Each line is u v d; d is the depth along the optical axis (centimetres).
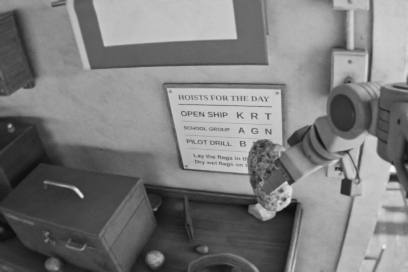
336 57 60.2
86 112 91.7
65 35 79.4
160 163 94.2
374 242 177.3
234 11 57.4
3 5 79.2
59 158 107.2
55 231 71.2
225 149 83.6
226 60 63.3
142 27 64.1
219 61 63.8
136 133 90.5
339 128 39.7
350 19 57.0
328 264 99.4
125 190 77.2
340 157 45.0
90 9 64.6
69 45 80.7
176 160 91.8
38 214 72.3
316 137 45.4
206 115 79.7
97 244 67.5
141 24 63.8
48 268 74.8
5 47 76.9
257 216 87.3
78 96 89.3
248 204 91.5
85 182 81.4
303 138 50.0
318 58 65.4
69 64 84.1
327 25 61.1
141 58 68.2
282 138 77.2
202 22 60.3
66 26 77.8
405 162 29.1
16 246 85.8
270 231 83.0
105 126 92.5
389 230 182.3
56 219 70.4
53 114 96.3
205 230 86.3
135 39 66.1
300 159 48.6
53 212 72.6
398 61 59.4
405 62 59.0
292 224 83.8
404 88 30.7
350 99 37.3
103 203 73.9
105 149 97.7
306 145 48.4
